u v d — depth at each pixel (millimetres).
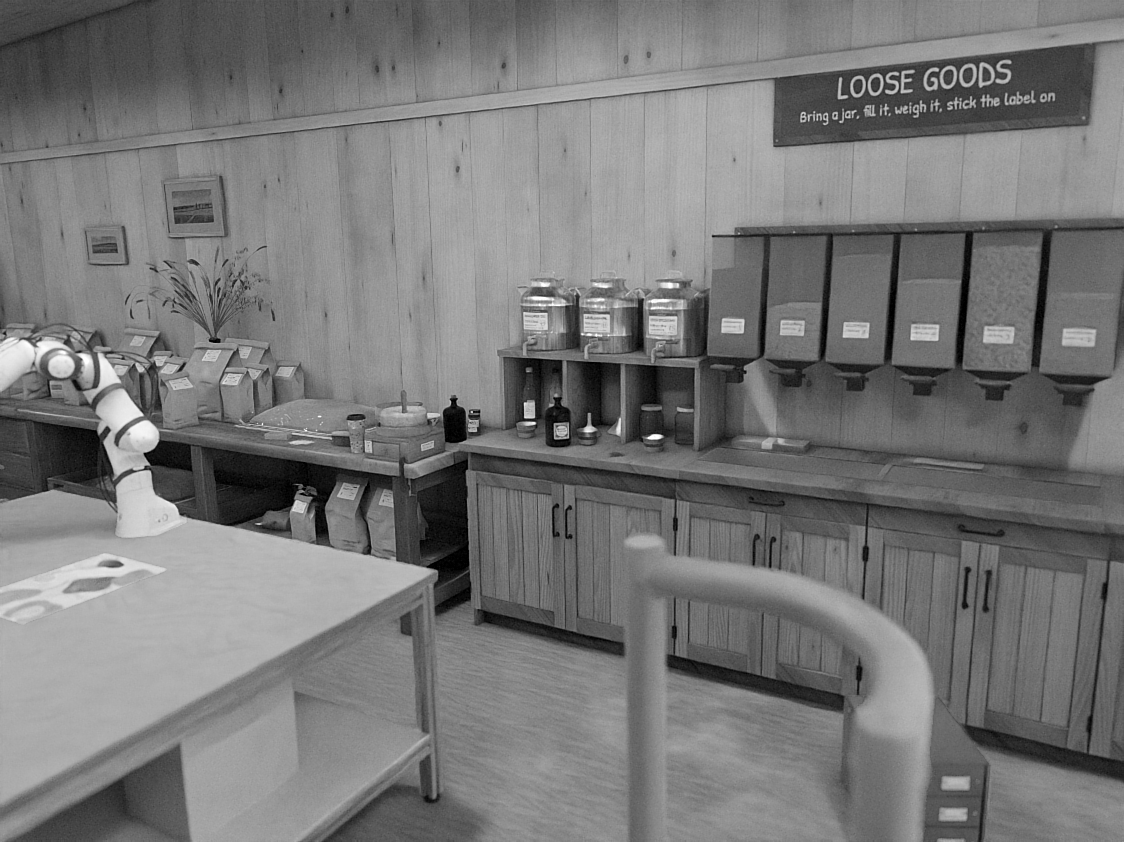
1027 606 2696
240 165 4854
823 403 3456
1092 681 2635
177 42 4931
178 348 5407
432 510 4592
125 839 2148
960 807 2341
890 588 2899
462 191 4140
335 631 2184
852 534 2923
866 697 2658
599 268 3847
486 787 2715
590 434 3565
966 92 3002
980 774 2320
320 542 4207
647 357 3470
